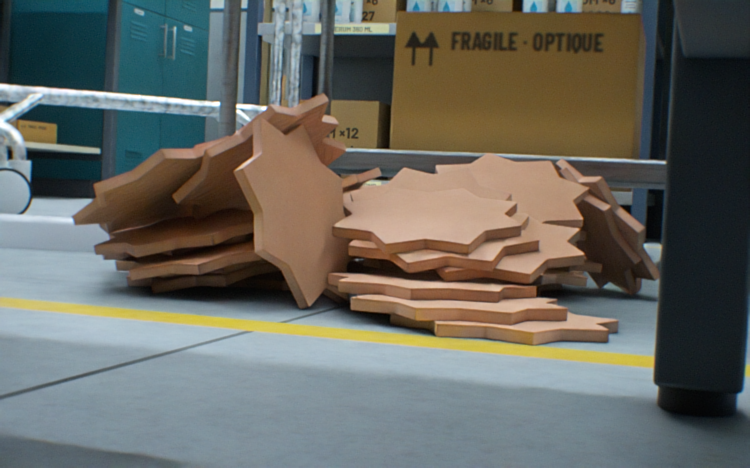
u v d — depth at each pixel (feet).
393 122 4.975
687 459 1.302
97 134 14.788
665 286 1.569
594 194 3.444
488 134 4.857
